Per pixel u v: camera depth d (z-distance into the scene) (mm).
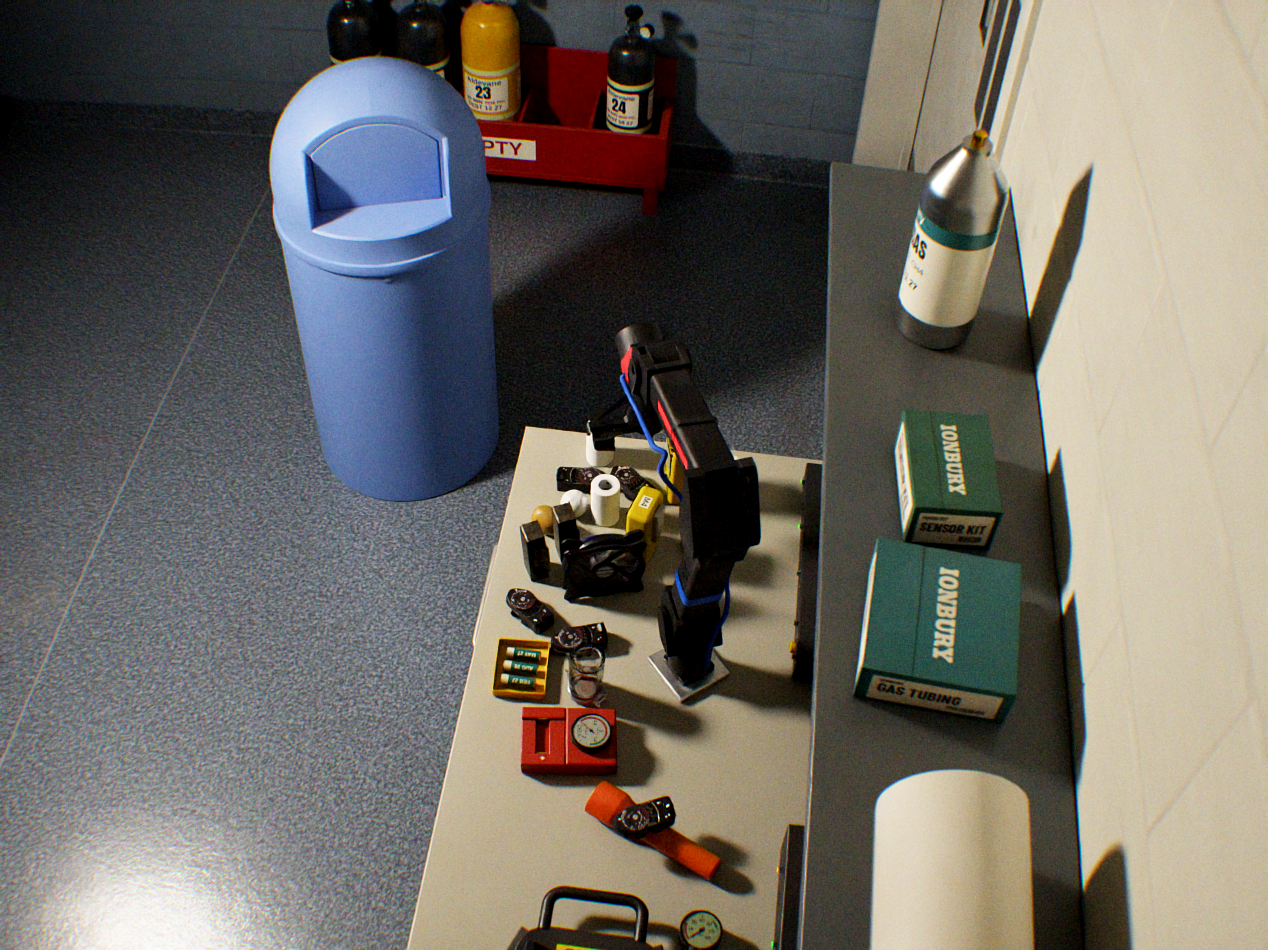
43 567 3039
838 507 1313
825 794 1107
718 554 1575
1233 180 894
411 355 2845
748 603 1971
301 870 2579
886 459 1356
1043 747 1140
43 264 3756
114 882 2536
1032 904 1042
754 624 1947
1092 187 1278
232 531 3132
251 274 3737
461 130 2599
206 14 3856
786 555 2031
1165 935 855
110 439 3311
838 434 1377
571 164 3837
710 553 1575
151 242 3826
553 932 1589
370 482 3167
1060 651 1207
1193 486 926
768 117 3923
